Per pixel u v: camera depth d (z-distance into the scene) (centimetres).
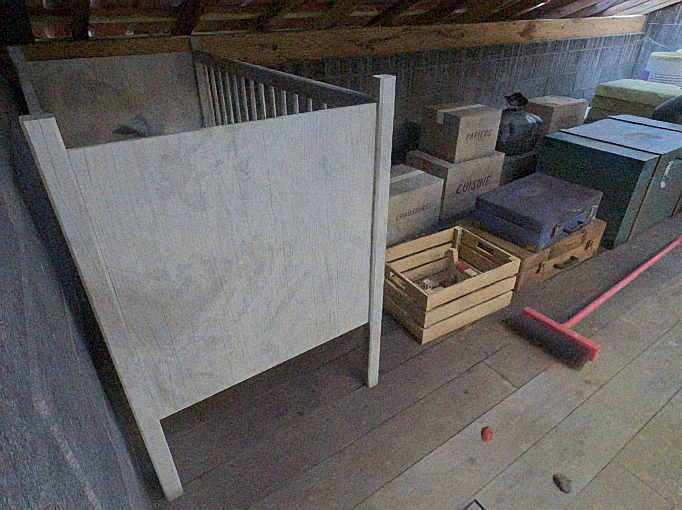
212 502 102.4
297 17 265.3
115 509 46.8
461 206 234.7
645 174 187.6
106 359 143.2
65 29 220.7
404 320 152.7
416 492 104.4
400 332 154.3
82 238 65.9
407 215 206.9
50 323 47.8
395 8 280.2
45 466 26.2
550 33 384.6
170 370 87.8
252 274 89.3
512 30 355.0
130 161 66.4
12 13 162.7
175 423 121.5
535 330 148.5
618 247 206.6
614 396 129.5
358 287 110.6
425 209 213.6
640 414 123.9
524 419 122.5
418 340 148.9
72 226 64.4
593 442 116.1
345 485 105.9
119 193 67.5
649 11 459.8
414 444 115.6
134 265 73.9
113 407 97.7
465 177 225.7
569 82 427.8
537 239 165.6
